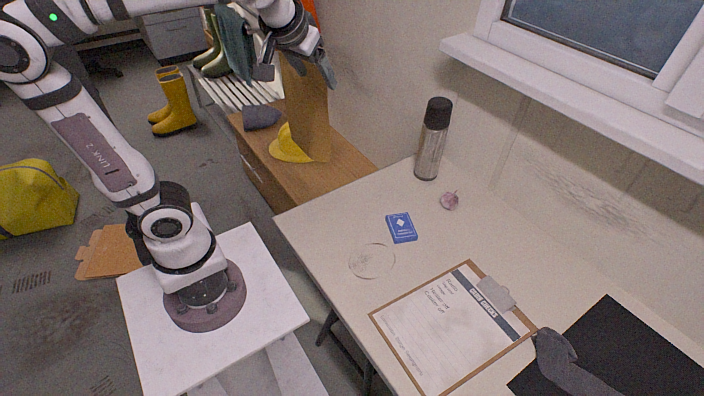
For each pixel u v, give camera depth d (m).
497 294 0.873
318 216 1.061
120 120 2.676
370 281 0.912
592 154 0.844
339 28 1.489
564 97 0.759
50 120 0.447
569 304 0.878
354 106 1.633
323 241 0.997
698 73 0.615
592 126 0.726
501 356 0.784
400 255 0.970
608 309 0.866
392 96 1.377
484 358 0.779
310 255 0.964
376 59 1.369
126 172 0.525
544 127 0.916
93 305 1.650
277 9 0.483
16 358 1.482
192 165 2.340
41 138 2.507
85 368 1.460
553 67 0.832
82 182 2.210
